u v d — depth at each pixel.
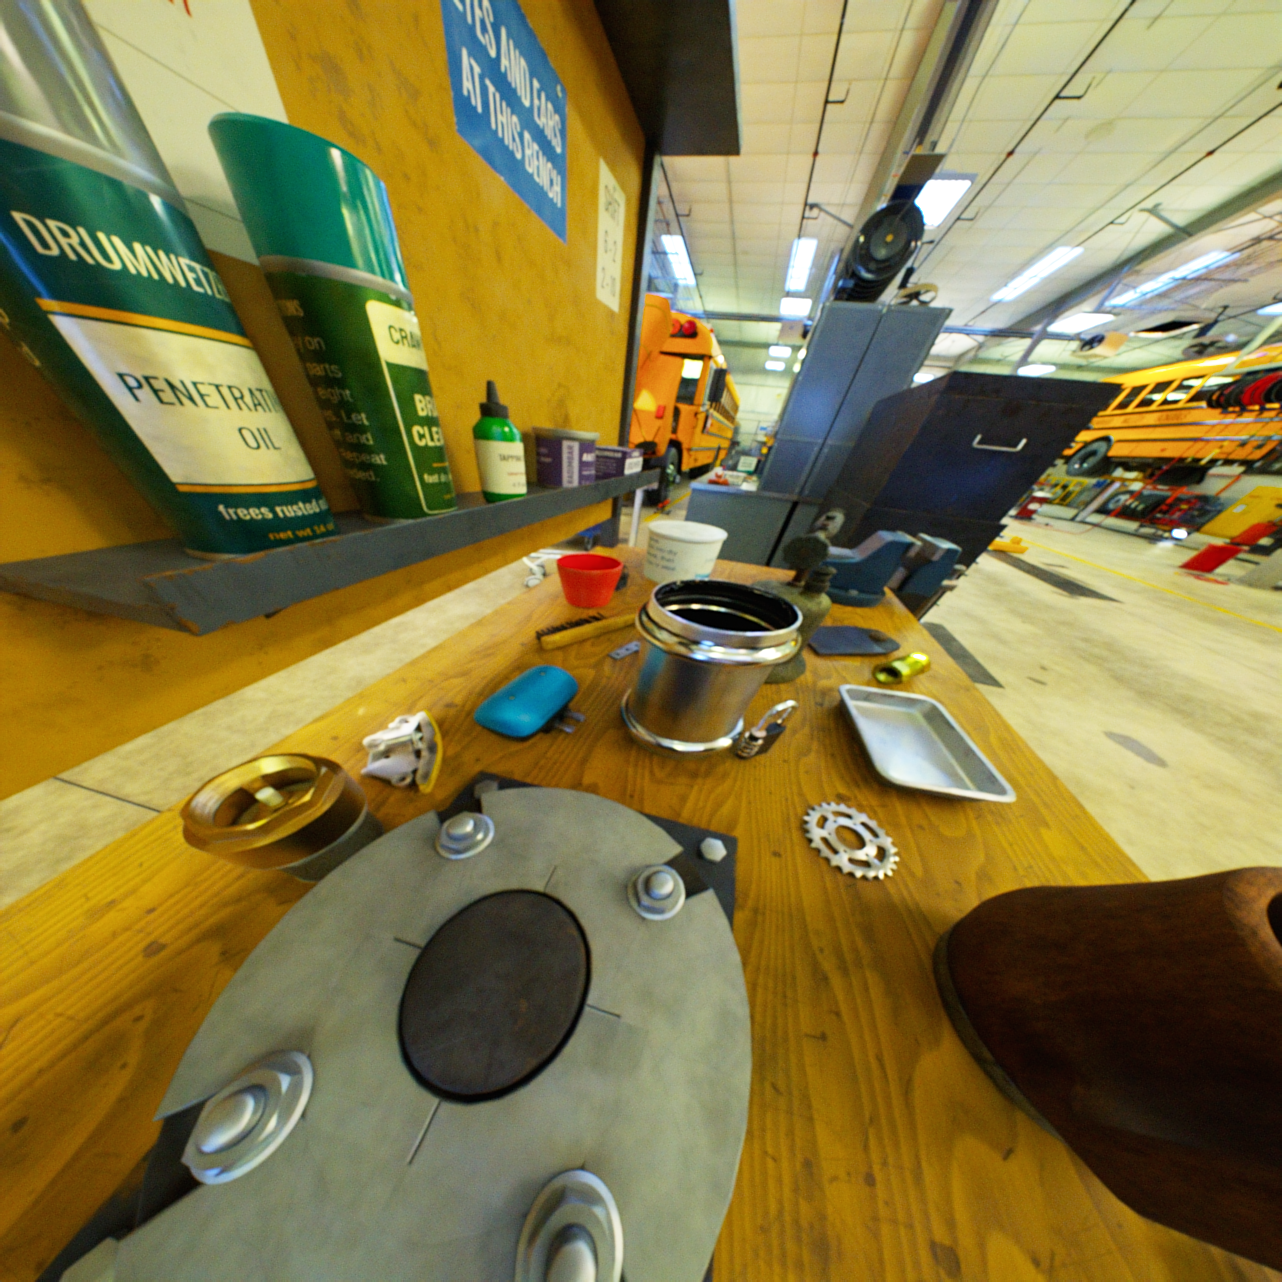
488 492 0.362
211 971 0.196
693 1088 0.118
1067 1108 0.136
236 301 0.199
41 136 0.099
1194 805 1.349
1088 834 0.325
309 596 0.181
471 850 0.173
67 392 0.131
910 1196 0.156
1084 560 5.404
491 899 0.151
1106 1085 0.140
